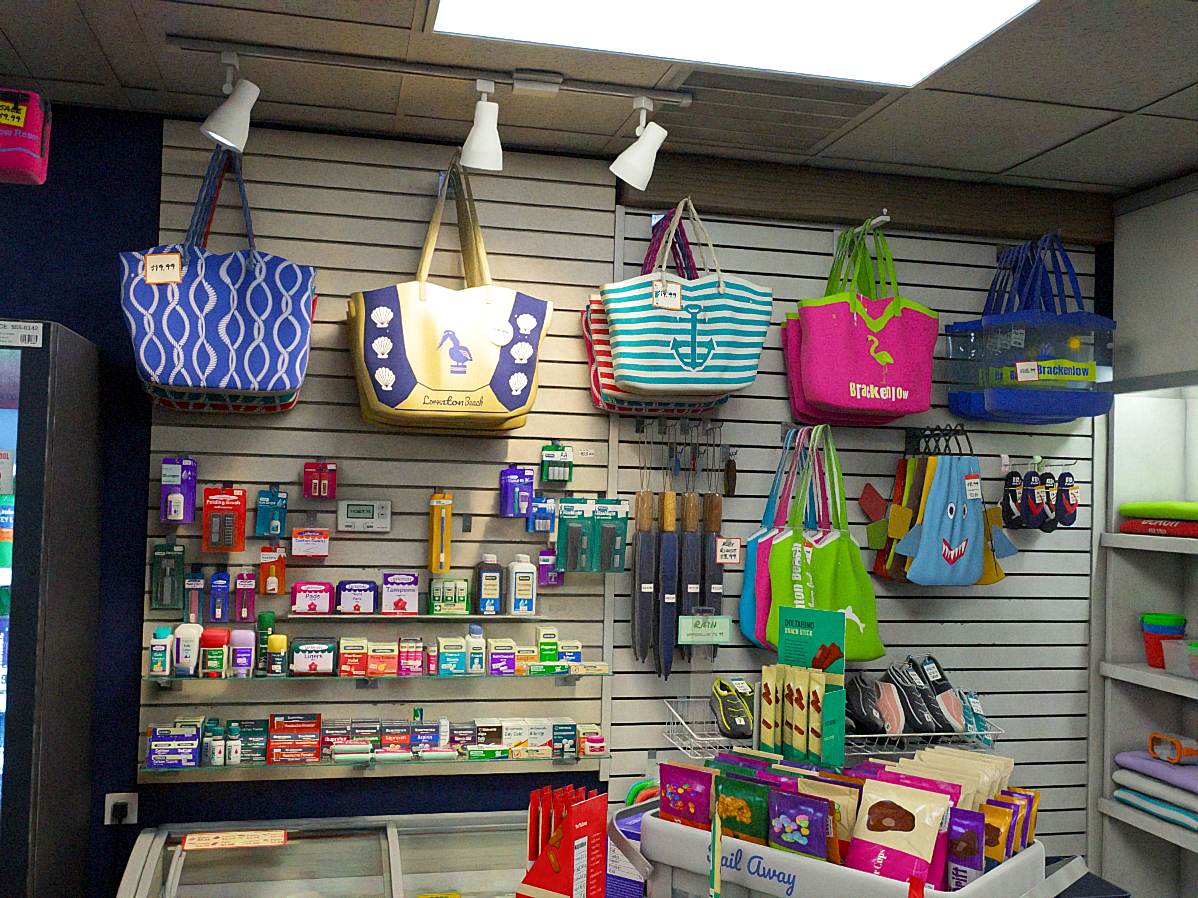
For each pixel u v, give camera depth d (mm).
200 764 3144
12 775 2425
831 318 3313
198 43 2633
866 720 3263
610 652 3406
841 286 3417
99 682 3109
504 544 3348
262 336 2936
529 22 2473
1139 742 3762
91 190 3133
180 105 3130
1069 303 3793
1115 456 3766
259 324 2932
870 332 3341
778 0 2327
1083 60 2625
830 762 1482
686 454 3481
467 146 2758
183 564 3139
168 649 2986
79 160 3128
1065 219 3705
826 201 3517
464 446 3329
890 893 1186
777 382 3553
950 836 1245
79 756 2893
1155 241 3554
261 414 3202
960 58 2592
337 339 3254
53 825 2636
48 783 2573
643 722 3444
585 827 1372
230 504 3064
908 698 3342
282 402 3104
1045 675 3741
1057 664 3752
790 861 1264
